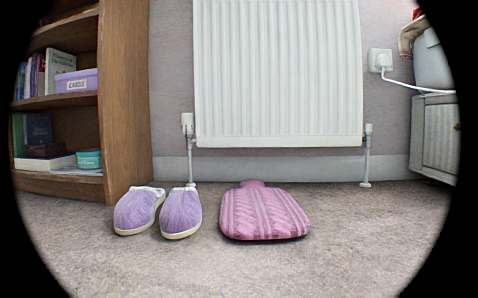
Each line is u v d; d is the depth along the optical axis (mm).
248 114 691
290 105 670
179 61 791
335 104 661
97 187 577
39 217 447
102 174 573
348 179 752
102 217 485
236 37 673
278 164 773
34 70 675
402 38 664
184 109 805
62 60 714
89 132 830
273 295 255
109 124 559
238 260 335
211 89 696
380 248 334
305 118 674
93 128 826
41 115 776
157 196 548
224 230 400
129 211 418
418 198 534
